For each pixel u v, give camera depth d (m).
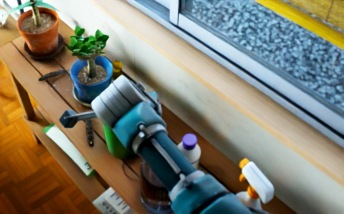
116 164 1.015
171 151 0.500
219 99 0.958
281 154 0.833
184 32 1.056
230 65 0.936
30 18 1.393
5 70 2.162
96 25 1.378
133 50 1.232
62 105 1.203
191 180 0.445
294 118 0.800
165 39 1.067
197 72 0.957
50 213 1.469
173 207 0.453
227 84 0.912
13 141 1.778
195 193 0.436
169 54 1.021
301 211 0.844
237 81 0.914
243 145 0.950
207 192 0.431
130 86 0.578
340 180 0.664
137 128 0.525
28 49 1.422
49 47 1.356
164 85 1.165
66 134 1.116
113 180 0.977
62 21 1.532
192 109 1.089
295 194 0.841
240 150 0.971
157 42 1.062
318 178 0.752
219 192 0.432
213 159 0.981
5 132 1.824
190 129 1.070
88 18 1.408
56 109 1.194
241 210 0.403
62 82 1.280
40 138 1.548
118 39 1.285
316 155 0.716
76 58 1.361
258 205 0.747
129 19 1.154
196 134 1.054
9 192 1.564
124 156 1.012
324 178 0.735
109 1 1.235
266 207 0.844
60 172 1.620
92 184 1.356
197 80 0.962
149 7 1.161
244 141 0.939
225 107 0.950
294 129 0.778
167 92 1.169
